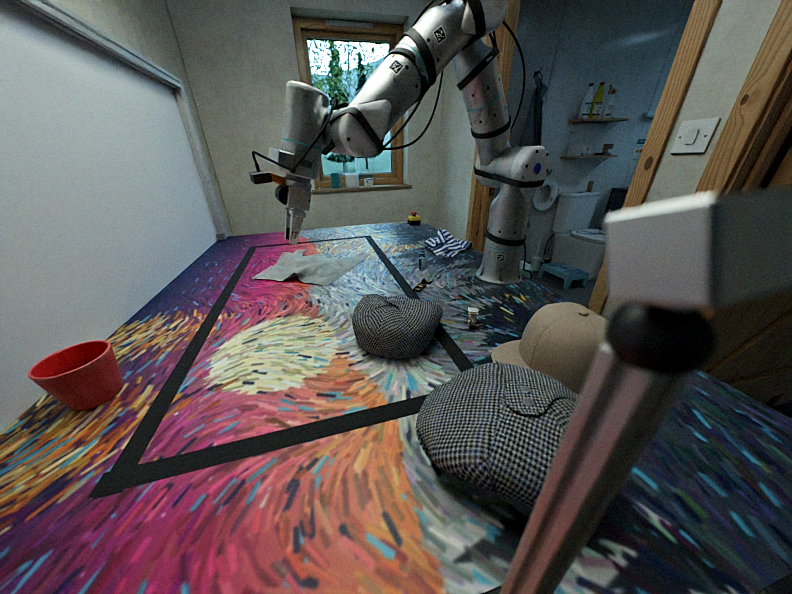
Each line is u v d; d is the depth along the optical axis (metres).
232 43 1.741
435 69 0.593
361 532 0.331
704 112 0.763
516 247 0.901
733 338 1.028
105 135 0.820
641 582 0.286
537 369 0.551
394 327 0.573
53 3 0.655
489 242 0.934
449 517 0.342
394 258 1.223
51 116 0.652
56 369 0.512
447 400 0.441
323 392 0.532
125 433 0.463
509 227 0.871
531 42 2.158
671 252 0.072
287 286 0.985
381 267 1.127
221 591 0.289
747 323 1.003
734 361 1.070
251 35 1.747
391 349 0.586
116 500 0.371
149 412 0.501
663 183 0.874
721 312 0.900
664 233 0.073
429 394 0.495
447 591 0.284
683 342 0.083
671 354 0.085
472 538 0.323
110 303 0.747
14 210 0.542
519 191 0.818
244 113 1.907
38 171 0.601
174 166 1.214
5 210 0.526
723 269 0.065
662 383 0.092
